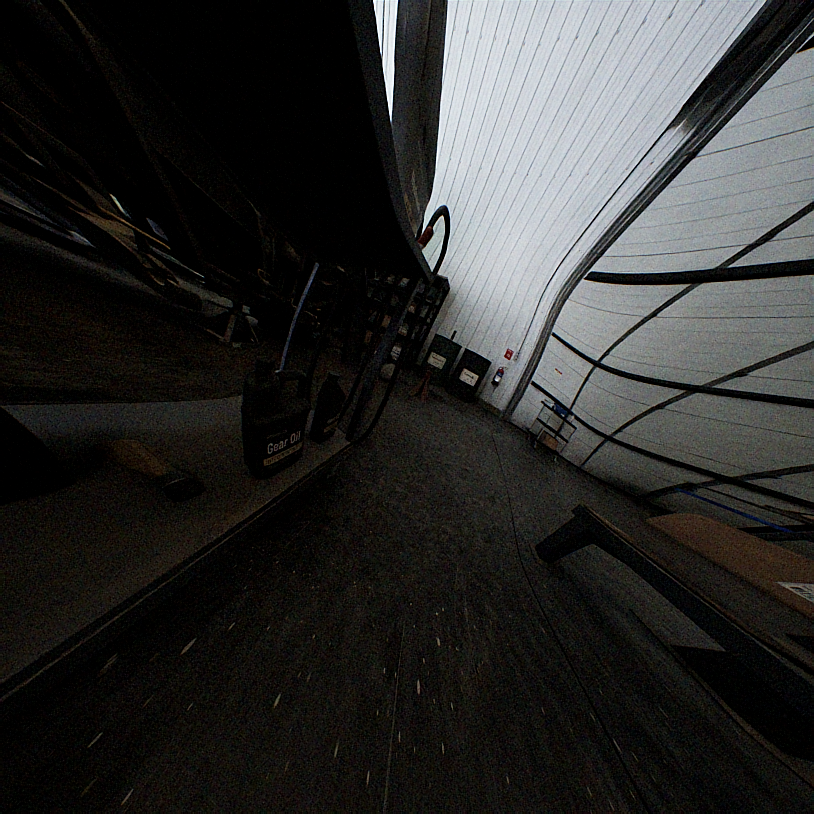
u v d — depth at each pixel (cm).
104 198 81.1
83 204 81.6
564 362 310.5
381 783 27.4
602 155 248.6
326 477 68.1
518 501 116.0
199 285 301.4
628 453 308.6
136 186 100.9
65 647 19.6
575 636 52.1
